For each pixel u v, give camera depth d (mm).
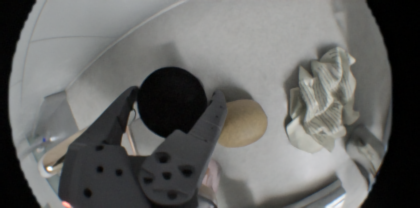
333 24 104
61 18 63
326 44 114
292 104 137
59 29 72
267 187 173
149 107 99
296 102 137
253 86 147
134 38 163
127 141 208
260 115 113
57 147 71
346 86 99
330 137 130
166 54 159
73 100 226
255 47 136
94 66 189
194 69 156
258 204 185
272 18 124
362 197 122
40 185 286
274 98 144
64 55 116
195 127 82
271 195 176
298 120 136
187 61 156
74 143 57
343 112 117
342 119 124
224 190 190
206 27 142
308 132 123
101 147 54
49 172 55
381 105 94
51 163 58
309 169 153
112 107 88
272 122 151
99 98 202
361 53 98
